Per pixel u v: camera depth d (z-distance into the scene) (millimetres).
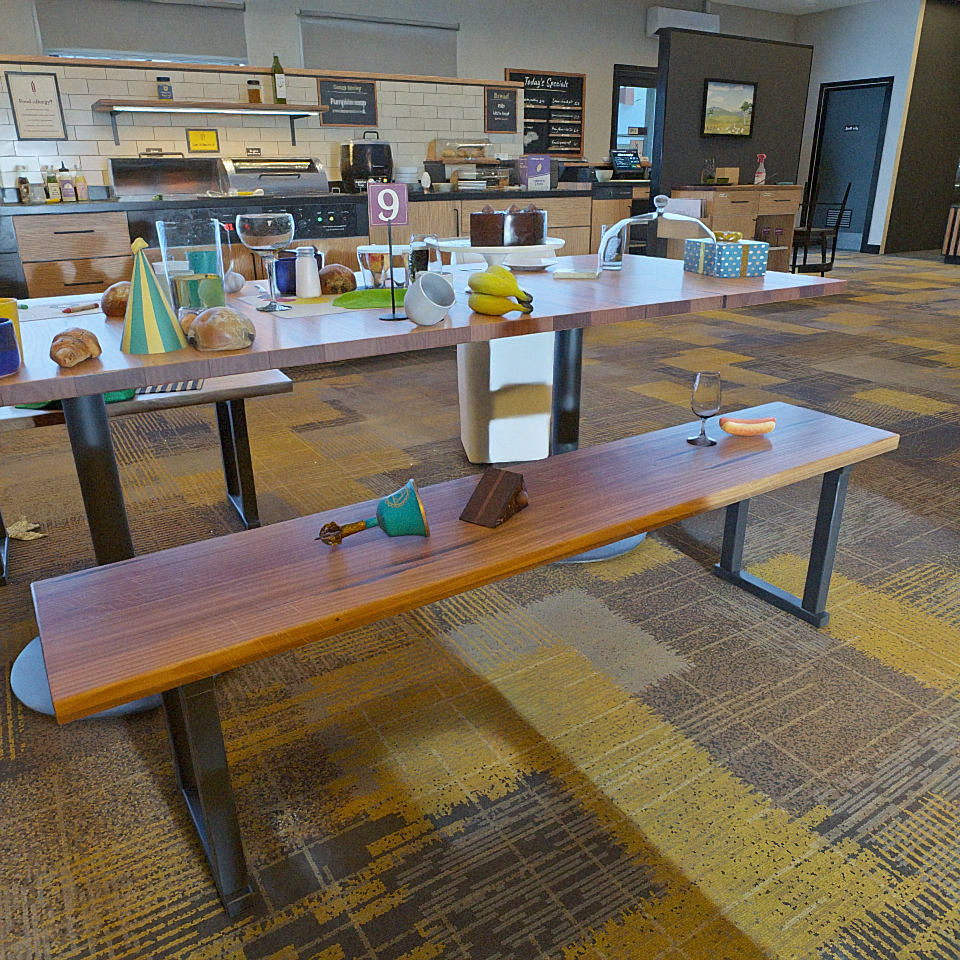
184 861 1195
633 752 1415
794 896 1125
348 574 1129
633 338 4953
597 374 4075
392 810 1291
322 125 4660
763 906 1111
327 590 1086
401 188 1396
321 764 1394
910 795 1306
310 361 1257
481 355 2662
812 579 1774
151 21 6404
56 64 3884
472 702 1555
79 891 1143
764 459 1564
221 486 2652
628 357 4444
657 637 1766
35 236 3426
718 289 1804
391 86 4820
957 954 1034
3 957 1043
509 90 5240
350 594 1076
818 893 1129
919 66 9224
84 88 3976
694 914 1101
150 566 1157
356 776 1365
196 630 993
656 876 1162
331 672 1653
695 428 1757
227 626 1001
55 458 2935
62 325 1449
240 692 1591
